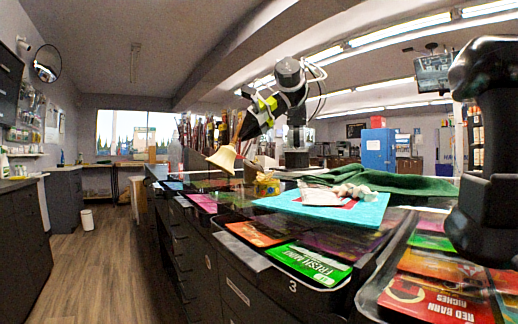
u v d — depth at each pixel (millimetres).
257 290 225
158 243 1401
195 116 4645
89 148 3124
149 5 1220
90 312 713
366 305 125
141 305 944
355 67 2331
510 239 55
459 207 127
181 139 1099
